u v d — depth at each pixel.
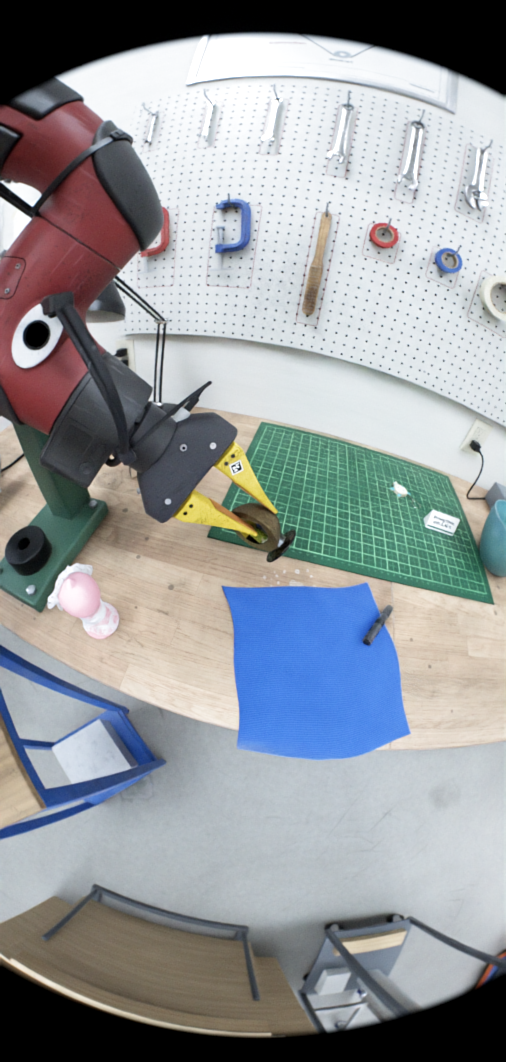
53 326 0.107
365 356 0.576
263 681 0.335
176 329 0.607
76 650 0.318
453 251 0.296
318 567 0.466
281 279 0.476
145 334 0.645
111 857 0.502
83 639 0.330
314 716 0.309
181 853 0.588
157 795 0.748
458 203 0.204
